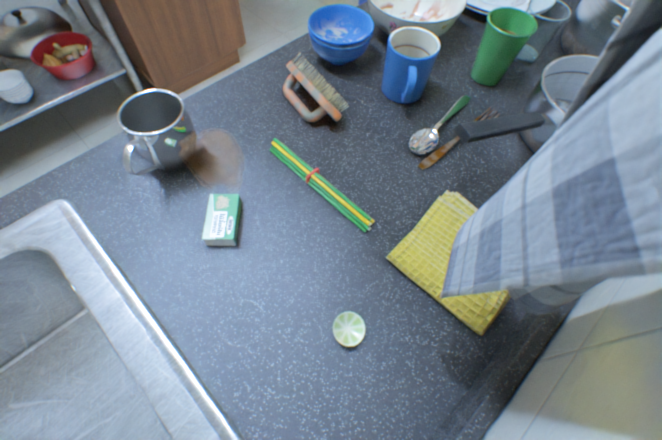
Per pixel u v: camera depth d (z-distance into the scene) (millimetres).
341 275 467
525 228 186
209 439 370
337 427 382
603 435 199
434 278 447
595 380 248
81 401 560
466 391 403
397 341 428
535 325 379
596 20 629
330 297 452
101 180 528
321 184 519
